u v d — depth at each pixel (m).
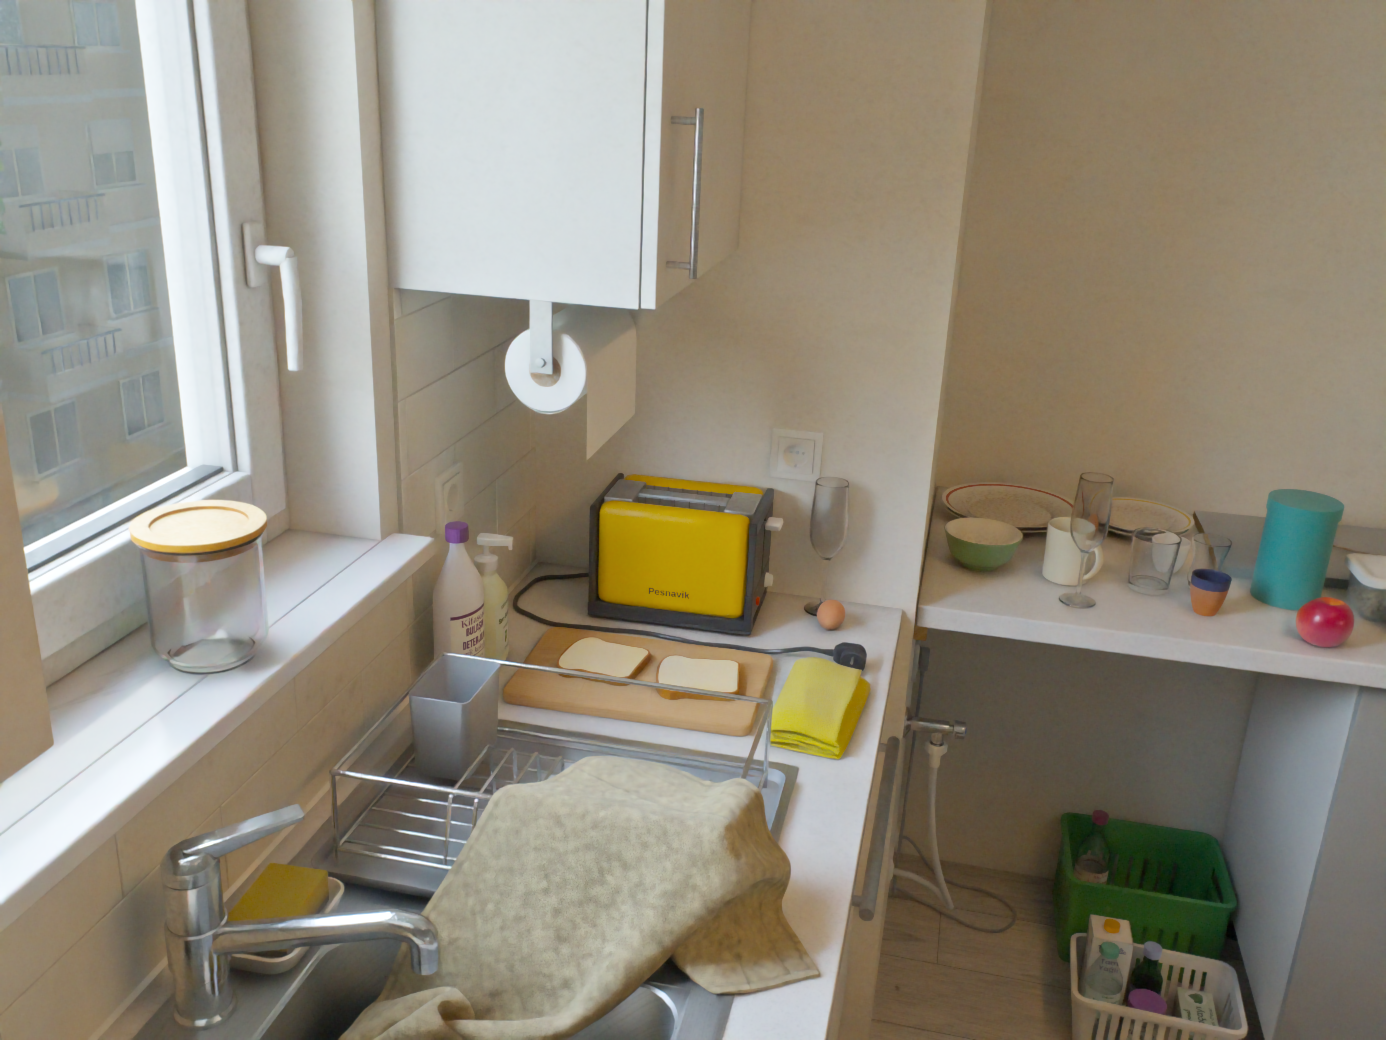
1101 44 2.296
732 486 1.997
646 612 1.940
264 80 1.416
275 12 1.388
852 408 1.955
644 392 2.023
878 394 1.938
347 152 1.422
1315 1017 2.182
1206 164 2.323
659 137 1.390
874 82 1.791
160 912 1.200
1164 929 2.548
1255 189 2.319
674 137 1.448
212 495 1.388
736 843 1.232
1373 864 2.067
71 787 1.051
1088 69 2.314
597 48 1.372
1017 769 2.814
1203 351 2.432
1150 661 2.661
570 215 1.440
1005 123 2.375
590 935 1.223
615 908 1.227
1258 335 2.400
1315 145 2.274
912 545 2.008
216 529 1.216
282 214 1.465
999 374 2.532
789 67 1.809
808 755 1.612
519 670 1.761
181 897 1.087
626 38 1.362
